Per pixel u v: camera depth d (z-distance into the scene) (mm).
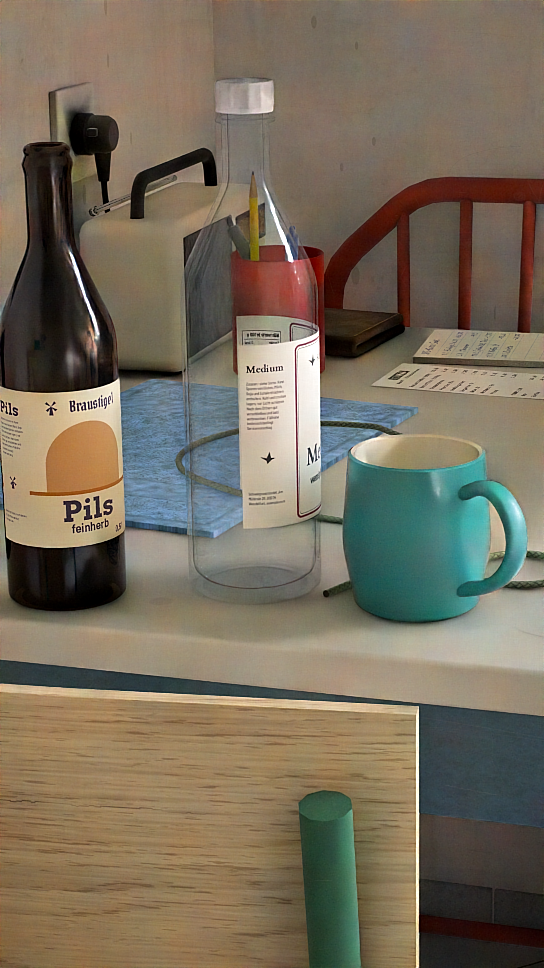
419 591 1180
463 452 1221
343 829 844
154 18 2038
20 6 1755
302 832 849
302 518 1223
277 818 883
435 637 1171
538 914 2346
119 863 902
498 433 1574
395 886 882
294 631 1184
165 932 907
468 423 1603
